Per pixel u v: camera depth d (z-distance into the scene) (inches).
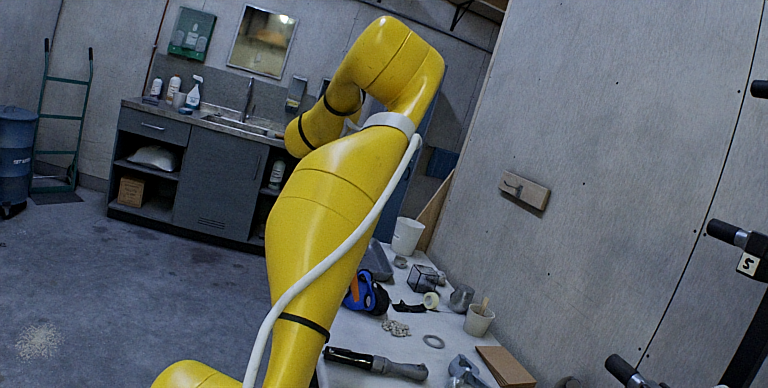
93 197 113.66
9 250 70.15
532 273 48.55
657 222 33.23
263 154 110.09
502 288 53.48
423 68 17.49
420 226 73.21
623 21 42.12
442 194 76.90
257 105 126.33
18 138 77.81
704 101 30.52
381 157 14.66
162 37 113.56
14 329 51.95
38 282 65.89
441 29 134.81
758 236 16.06
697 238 28.91
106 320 65.68
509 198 57.44
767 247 15.55
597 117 43.93
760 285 22.64
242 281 100.86
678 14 34.41
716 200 27.87
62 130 111.37
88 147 115.12
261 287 101.42
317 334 11.60
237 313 86.06
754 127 25.49
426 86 17.35
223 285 95.45
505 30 69.60
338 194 13.18
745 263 16.42
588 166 43.79
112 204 104.19
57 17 101.91
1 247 69.60
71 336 57.51
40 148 110.43
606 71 43.76
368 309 45.04
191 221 109.34
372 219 13.30
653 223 33.64
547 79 54.87
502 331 50.79
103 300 70.70
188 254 103.82
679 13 34.30
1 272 62.65
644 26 38.84
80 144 114.14
